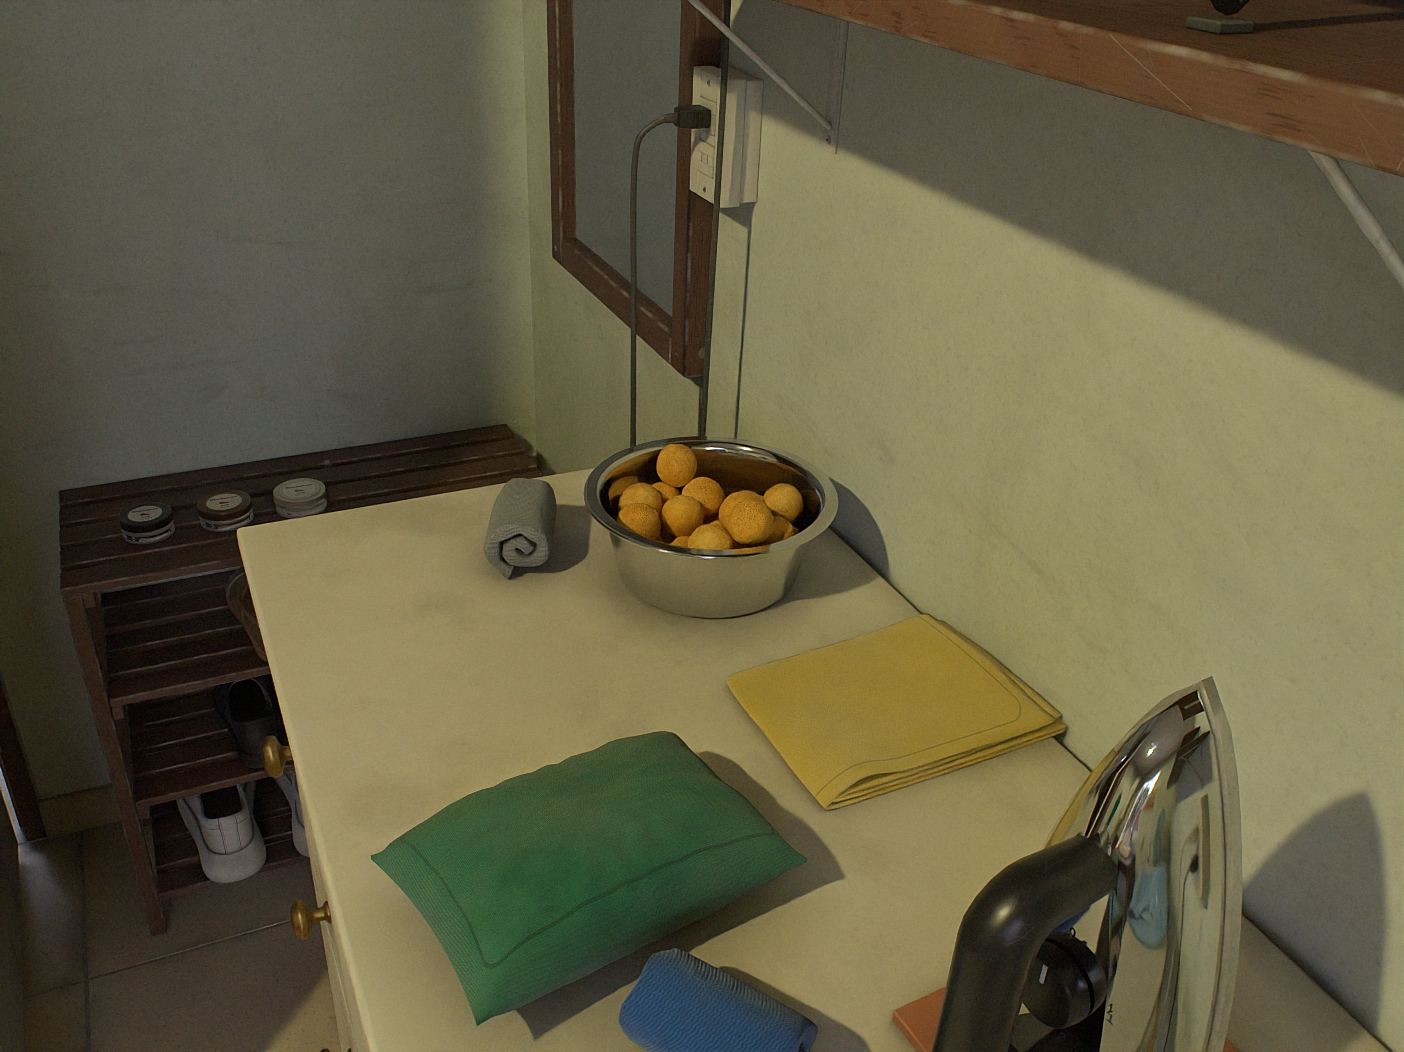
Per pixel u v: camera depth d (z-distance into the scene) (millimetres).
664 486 1056
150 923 1819
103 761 1978
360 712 868
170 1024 1703
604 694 896
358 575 1023
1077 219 778
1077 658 856
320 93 1645
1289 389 655
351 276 1778
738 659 940
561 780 702
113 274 1643
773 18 1080
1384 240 465
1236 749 735
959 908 730
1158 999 524
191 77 1572
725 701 894
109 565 1575
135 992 1747
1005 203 839
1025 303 839
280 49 1599
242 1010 1727
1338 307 619
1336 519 643
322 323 1792
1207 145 675
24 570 1779
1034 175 808
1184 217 699
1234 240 670
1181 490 739
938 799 812
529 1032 644
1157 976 520
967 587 963
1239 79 365
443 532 1089
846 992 674
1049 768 843
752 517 936
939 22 489
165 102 1573
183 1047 1672
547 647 944
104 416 1725
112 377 1704
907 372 987
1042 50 439
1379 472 615
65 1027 1692
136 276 1656
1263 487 682
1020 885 487
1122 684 818
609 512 1031
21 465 1709
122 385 1715
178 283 1683
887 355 1009
